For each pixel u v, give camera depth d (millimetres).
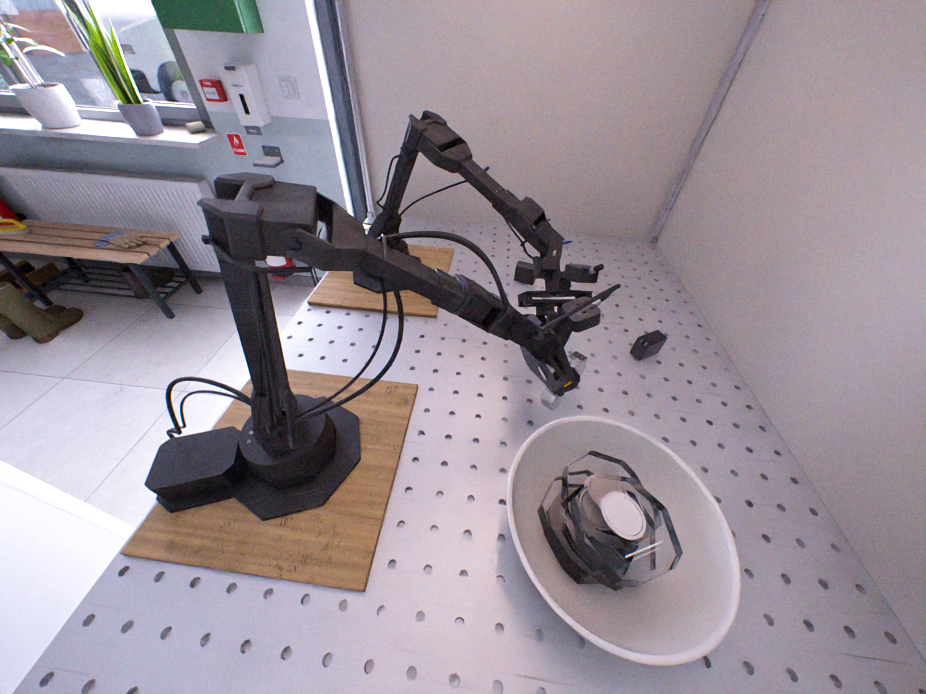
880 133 533
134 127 1661
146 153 1902
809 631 437
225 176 300
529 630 426
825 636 434
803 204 652
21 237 1930
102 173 1934
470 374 729
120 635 407
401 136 1095
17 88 1646
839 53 613
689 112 967
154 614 422
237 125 1752
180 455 505
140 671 386
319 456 523
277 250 287
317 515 502
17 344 1926
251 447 490
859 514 506
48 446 1498
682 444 627
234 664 393
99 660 391
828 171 610
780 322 674
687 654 329
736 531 521
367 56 962
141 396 1708
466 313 436
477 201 1214
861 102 566
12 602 745
